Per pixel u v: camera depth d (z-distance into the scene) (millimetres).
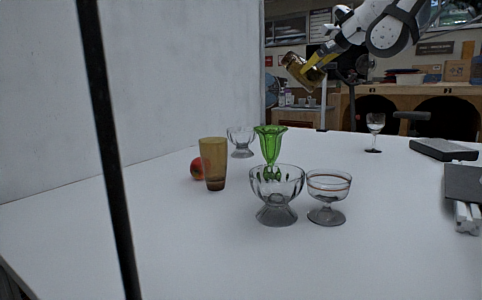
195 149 1314
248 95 1721
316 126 2563
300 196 770
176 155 1223
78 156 940
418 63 4738
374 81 4780
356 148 1235
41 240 592
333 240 560
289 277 462
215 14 1399
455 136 4647
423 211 660
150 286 452
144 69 1104
